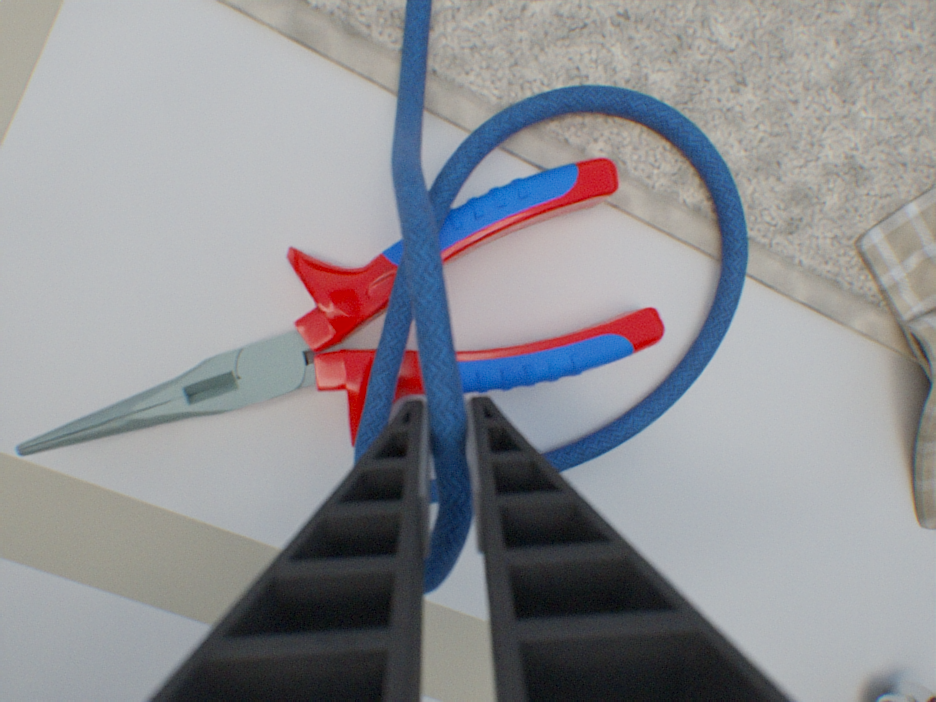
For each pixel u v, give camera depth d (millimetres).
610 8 200
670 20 202
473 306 201
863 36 211
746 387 214
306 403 196
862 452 220
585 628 73
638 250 208
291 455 196
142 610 192
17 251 184
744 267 200
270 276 193
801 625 220
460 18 194
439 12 193
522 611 89
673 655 75
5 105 182
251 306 193
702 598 215
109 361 188
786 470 217
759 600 217
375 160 196
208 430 192
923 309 213
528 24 197
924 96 214
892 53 212
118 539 190
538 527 98
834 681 222
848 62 210
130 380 189
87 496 188
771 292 214
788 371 216
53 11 183
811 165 210
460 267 200
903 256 212
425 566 131
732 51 205
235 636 77
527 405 205
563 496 97
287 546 89
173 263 189
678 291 210
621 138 201
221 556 194
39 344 186
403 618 75
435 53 193
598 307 207
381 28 191
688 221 205
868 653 223
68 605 189
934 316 206
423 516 103
